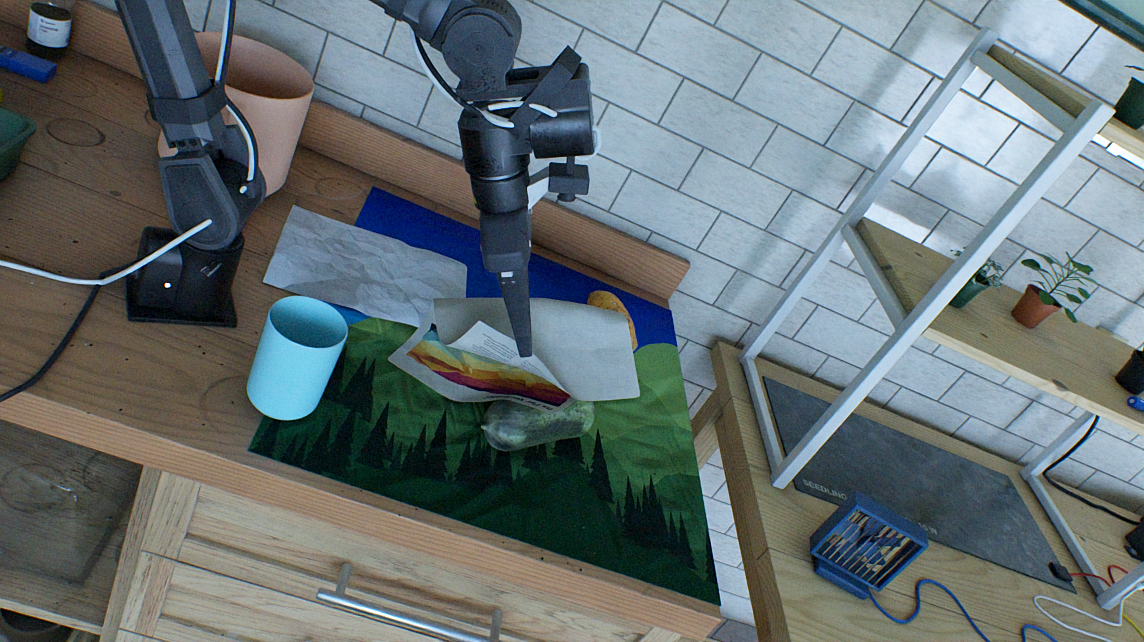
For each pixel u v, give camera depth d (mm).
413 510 750
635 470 935
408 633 866
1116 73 1106
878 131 1158
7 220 800
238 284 879
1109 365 1137
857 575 973
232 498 756
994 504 1295
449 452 826
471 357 931
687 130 1162
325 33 1093
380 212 1117
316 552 808
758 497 1036
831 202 1221
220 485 719
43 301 744
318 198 1078
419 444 816
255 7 1075
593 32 1089
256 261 922
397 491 757
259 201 796
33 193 846
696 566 857
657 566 832
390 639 873
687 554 865
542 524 804
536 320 908
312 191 1084
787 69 1111
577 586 788
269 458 723
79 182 891
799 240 1257
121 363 730
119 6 654
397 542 757
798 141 1169
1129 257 1266
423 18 645
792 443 1166
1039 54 1094
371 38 1096
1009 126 1151
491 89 666
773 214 1233
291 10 1076
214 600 853
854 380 986
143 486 777
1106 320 1332
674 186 1210
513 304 785
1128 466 1513
